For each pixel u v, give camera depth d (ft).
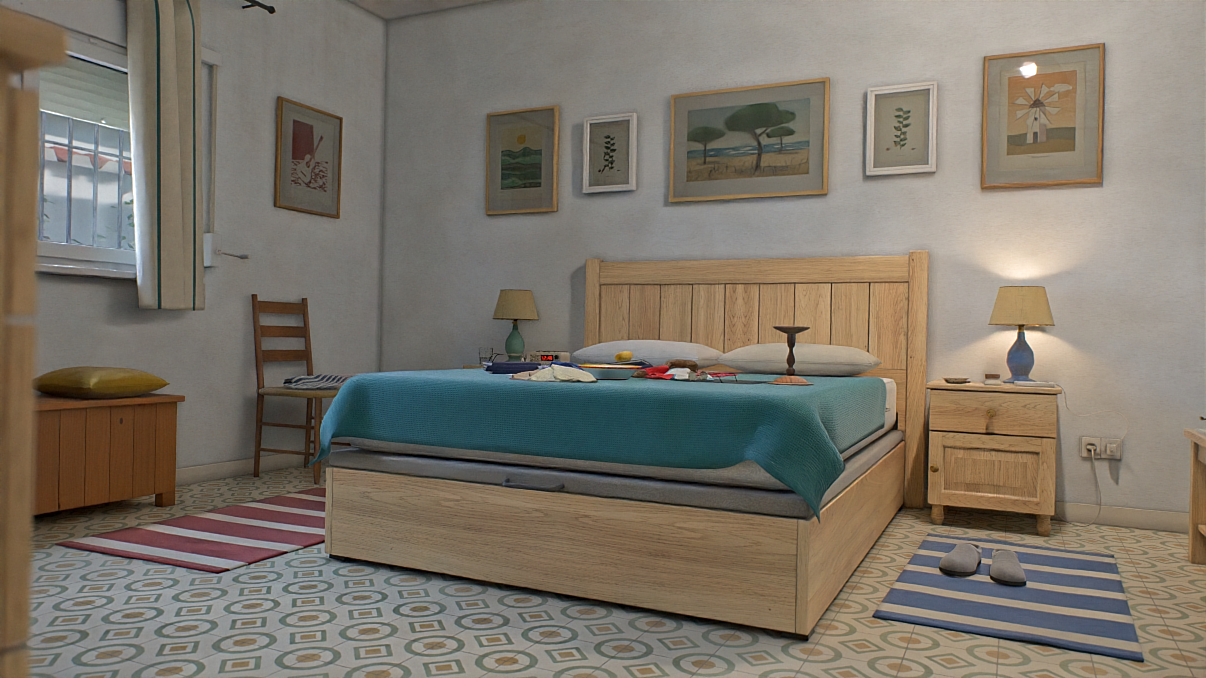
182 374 13.185
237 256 13.720
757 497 7.033
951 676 6.222
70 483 10.388
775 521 6.948
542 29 15.630
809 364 11.773
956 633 7.154
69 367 11.610
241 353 14.181
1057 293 11.965
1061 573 9.076
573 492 7.787
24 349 1.810
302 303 15.161
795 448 6.880
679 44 14.459
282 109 14.707
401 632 6.898
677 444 7.387
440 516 8.404
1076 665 6.489
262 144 14.486
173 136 12.367
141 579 8.204
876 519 10.153
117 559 8.895
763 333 13.633
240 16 14.026
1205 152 11.225
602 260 14.980
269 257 14.670
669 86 14.533
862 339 12.964
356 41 16.477
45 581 8.075
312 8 15.441
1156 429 11.442
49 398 10.733
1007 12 12.265
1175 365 11.354
